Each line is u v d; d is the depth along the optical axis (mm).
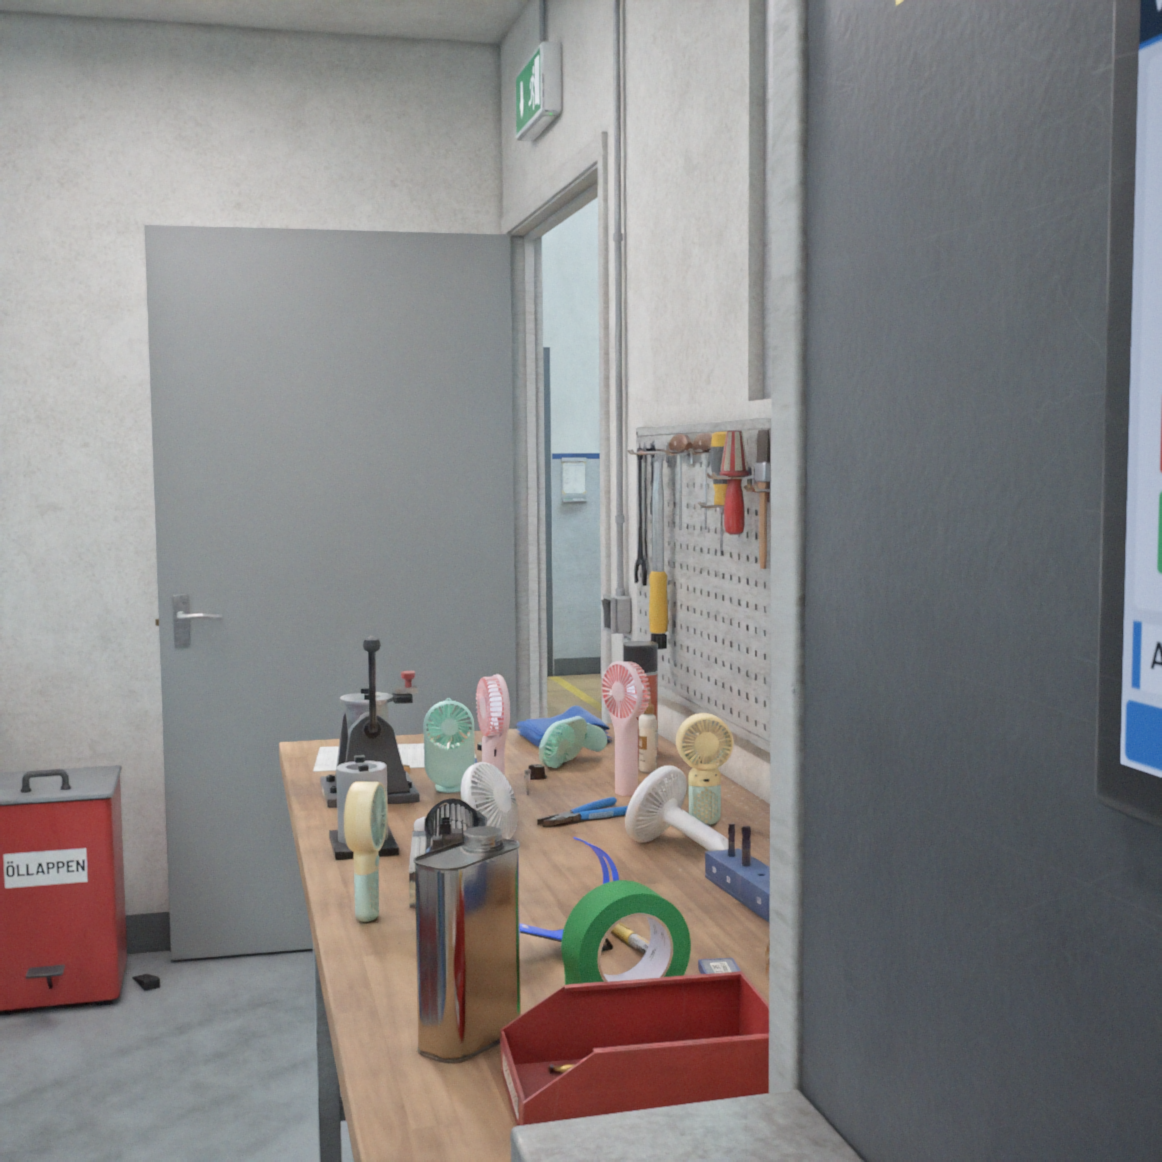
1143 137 361
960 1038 485
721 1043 1152
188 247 3890
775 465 621
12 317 3898
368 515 4060
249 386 3958
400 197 4135
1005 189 441
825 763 588
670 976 1412
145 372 3998
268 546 4007
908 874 518
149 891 4123
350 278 3992
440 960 1282
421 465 4081
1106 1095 404
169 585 3957
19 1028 3590
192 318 3909
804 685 609
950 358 477
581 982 1376
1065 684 417
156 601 4058
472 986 1297
